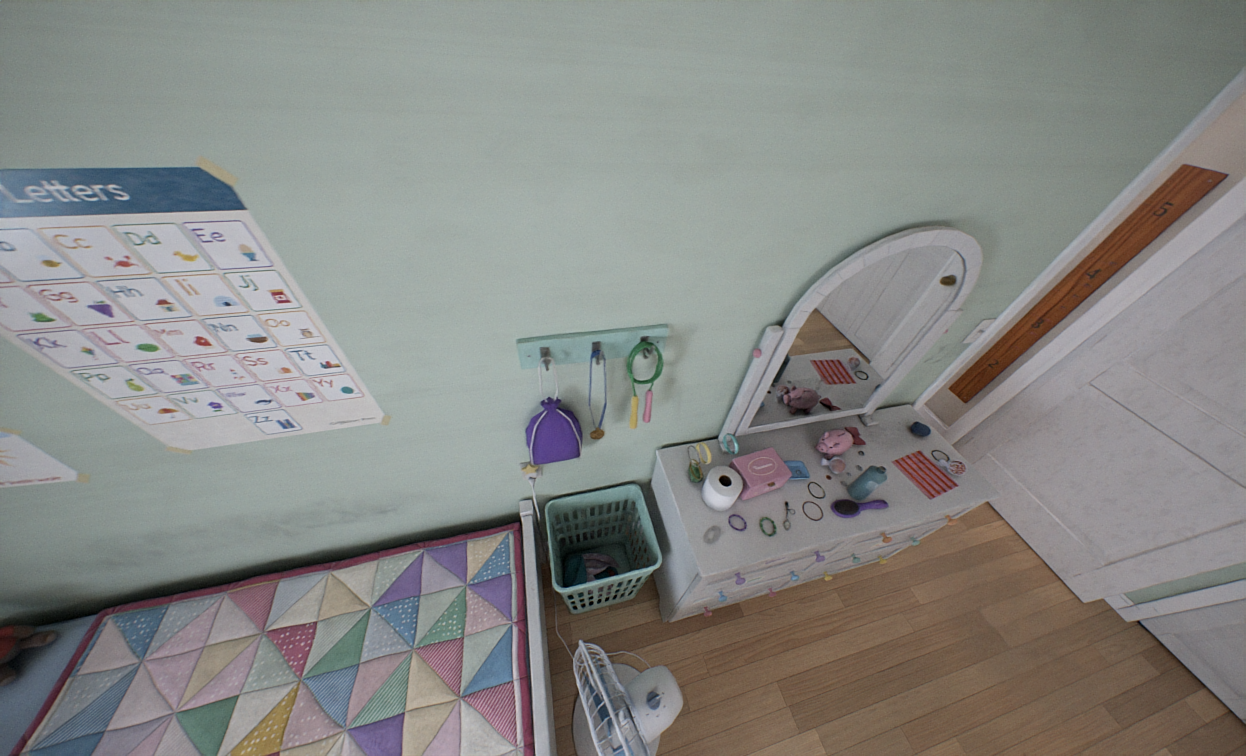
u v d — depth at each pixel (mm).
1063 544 1899
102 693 1020
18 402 696
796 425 1508
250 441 899
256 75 475
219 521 1084
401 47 490
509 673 1111
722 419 1381
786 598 1774
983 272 1139
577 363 986
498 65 526
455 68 517
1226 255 1366
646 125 626
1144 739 1501
